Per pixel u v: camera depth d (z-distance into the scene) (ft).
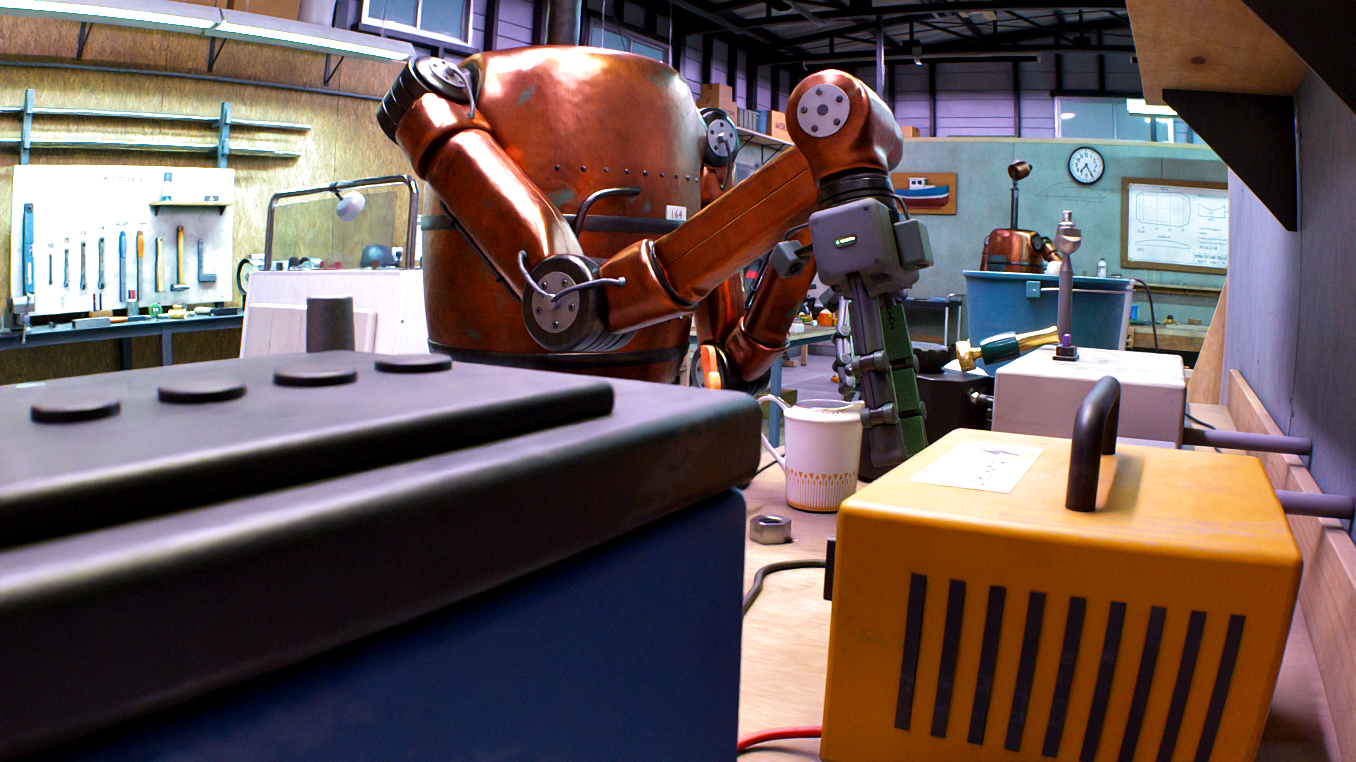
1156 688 0.923
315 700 0.343
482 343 3.656
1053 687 0.993
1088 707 0.970
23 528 0.248
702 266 2.736
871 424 2.146
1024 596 1.007
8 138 9.425
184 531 0.293
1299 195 2.520
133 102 11.707
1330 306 1.978
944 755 1.074
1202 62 2.301
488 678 0.443
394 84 3.349
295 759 0.330
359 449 0.402
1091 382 2.088
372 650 0.378
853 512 1.118
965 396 2.798
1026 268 18.464
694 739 0.650
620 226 3.641
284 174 14.748
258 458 0.351
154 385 0.498
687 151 3.929
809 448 2.597
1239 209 5.001
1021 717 1.014
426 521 0.393
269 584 0.315
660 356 3.945
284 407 0.440
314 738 0.340
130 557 0.265
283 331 7.254
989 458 1.367
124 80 11.469
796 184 2.578
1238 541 0.893
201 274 12.768
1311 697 1.251
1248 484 1.156
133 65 11.565
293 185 14.964
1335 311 1.907
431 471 0.414
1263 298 3.611
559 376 0.592
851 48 32.143
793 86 33.539
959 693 1.058
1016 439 1.528
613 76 3.591
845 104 2.224
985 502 1.110
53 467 0.278
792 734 1.270
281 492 0.357
